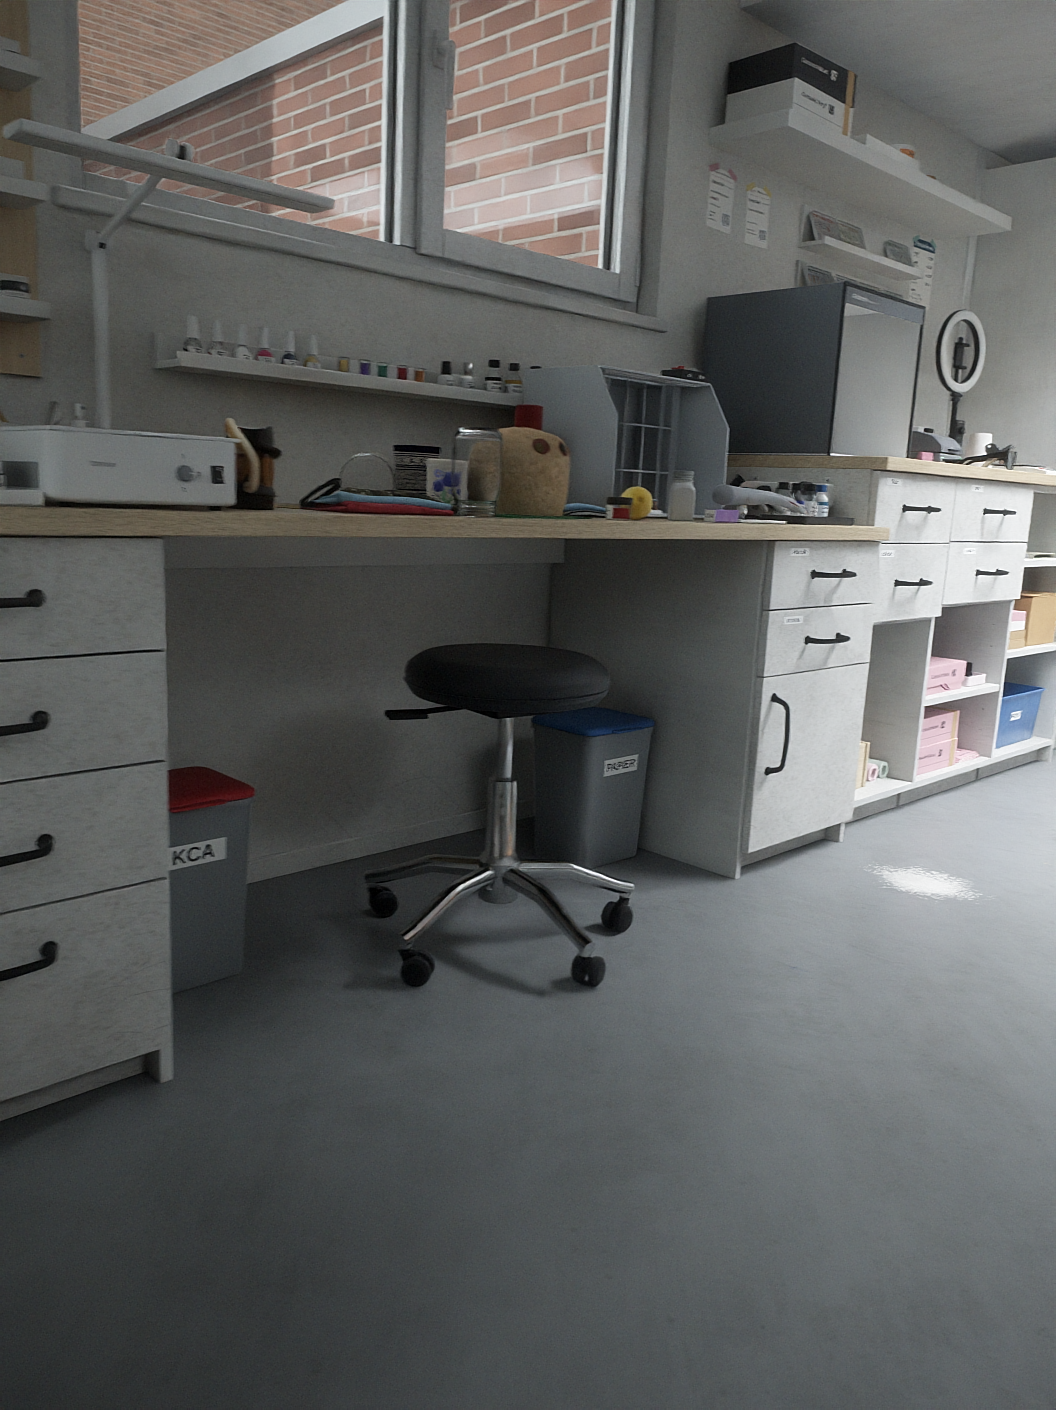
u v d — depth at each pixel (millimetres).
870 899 2309
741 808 2363
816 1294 1144
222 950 1789
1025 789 3297
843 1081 1571
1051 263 3726
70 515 1239
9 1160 1306
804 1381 1029
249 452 1492
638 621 2515
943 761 3172
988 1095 1551
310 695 2280
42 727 1236
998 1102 1534
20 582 1231
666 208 2777
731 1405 998
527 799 2781
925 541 2770
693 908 2213
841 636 2465
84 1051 1379
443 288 2341
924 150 3577
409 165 2307
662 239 2786
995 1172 1370
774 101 2731
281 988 1781
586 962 1814
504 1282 1141
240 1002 1727
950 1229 1257
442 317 2352
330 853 2369
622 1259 1183
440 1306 1103
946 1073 1606
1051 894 2389
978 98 3382
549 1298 1121
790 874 2443
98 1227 1196
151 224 1883
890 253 3466
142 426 1940
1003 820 2952
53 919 1323
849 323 3020
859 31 2945
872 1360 1058
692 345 2937
